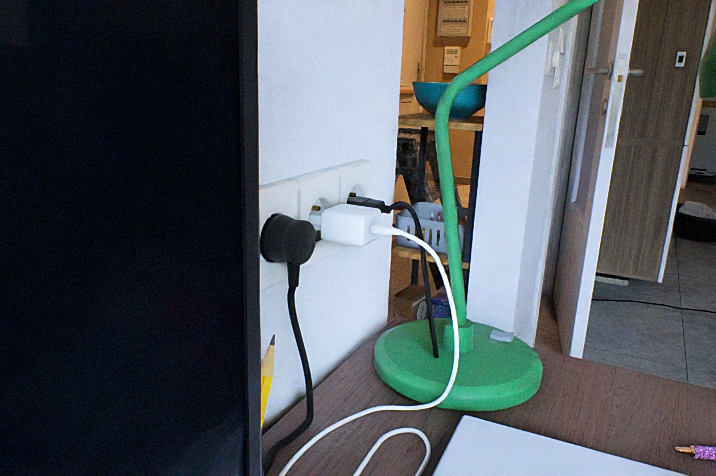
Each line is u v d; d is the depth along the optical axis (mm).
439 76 5485
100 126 88
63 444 92
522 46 494
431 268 2441
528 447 444
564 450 442
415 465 448
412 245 1815
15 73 76
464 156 5560
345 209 506
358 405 525
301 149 503
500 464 423
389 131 665
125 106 92
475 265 1677
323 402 528
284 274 486
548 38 1455
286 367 539
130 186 95
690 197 5384
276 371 524
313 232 459
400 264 3233
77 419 94
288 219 453
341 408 520
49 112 81
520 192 1570
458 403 518
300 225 443
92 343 94
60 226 85
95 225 91
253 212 124
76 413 94
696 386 579
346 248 614
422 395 528
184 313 112
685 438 494
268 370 272
